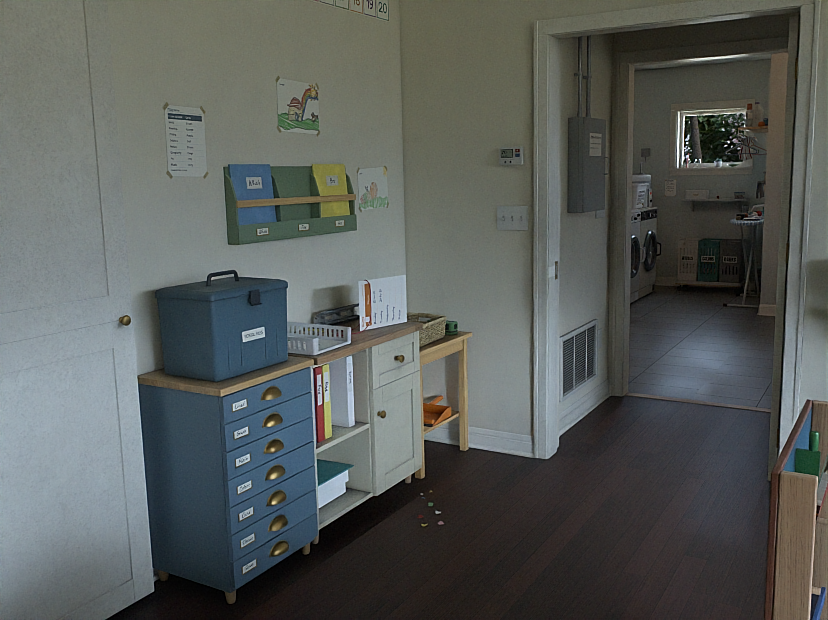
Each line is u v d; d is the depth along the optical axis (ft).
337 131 12.237
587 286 15.497
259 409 9.038
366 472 11.308
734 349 20.951
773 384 11.826
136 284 9.163
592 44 14.904
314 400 10.272
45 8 7.656
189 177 9.748
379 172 13.280
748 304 27.733
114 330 8.536
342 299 12.613
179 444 8.975
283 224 10.980
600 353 16.452
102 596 8.608
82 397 8.272
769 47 14.480
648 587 9.142
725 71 30.394
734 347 21.183
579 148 14.019
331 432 10.629
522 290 13.108
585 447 13.812
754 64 29.855
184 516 9.110
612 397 16.806
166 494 9.213
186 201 9.730
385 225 13.543
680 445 13.798
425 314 13.304
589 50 14.434
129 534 8.874
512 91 12.693
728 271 30.154
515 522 10.922
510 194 12.968
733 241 29.914
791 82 11.119
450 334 13.342
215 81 10.018
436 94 13.379
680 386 17.526
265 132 10.859
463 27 12.957
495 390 13.633
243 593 9.226
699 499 11.533
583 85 14.624
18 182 7.525
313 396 10.033
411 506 11.532
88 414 8.348
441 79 13.292
